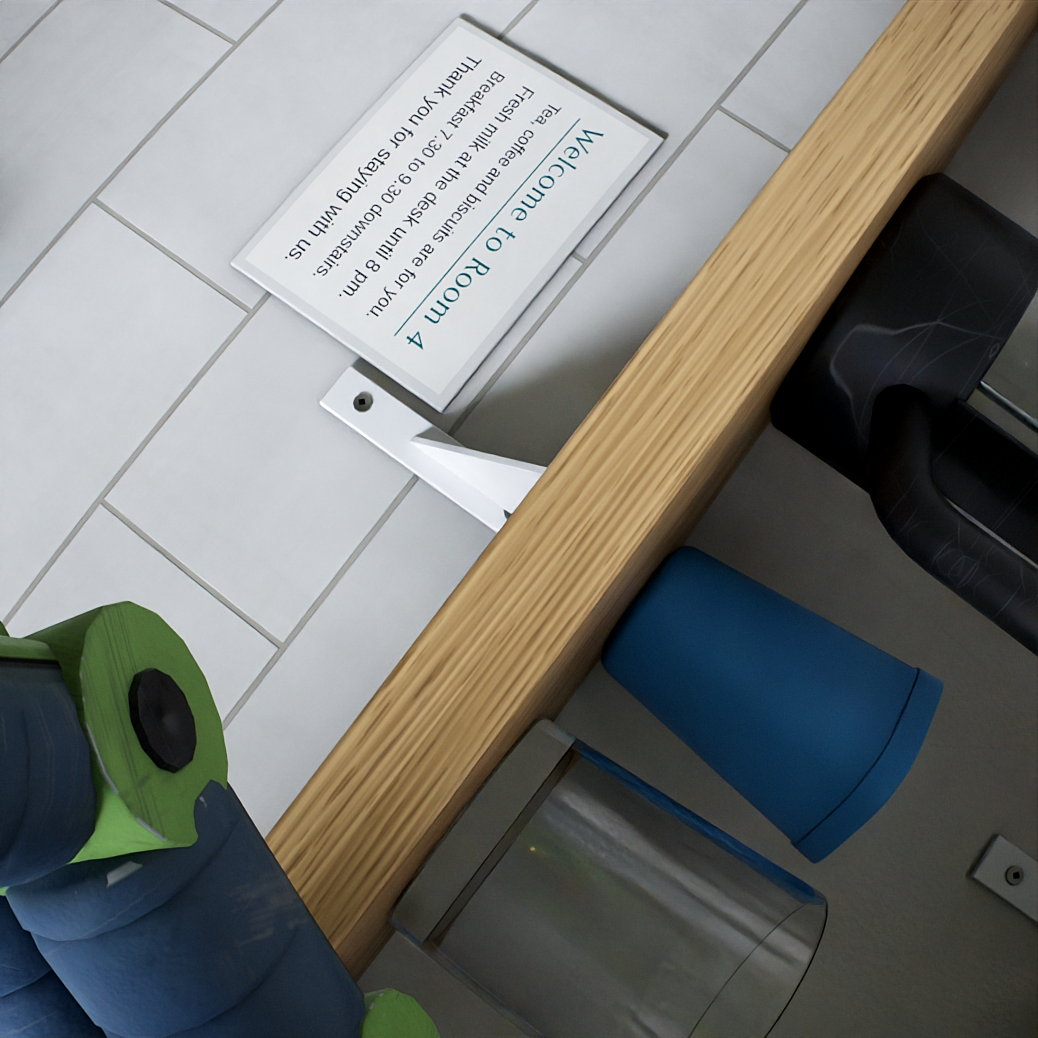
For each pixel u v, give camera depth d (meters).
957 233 0.325
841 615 0.469
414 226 0.496
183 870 0.063
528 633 0.241
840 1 0.531
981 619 0.468
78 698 0.058
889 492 0.294
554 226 0.496
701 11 0.528
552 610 0.242
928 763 0.454
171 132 0.514
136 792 0.060
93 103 0.519
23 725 0.054
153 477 0.475
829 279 0.260
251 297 0.493
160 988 0.063
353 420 0.475
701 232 0.500
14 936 0.070
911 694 0.369
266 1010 0.066
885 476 0.297
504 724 0.237
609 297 0.492
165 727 0.064
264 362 0.486
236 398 0.483
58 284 0.496
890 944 0.437
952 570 0.286
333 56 0.523
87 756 0.058
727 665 0.366
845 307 0.327
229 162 0.509
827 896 0.442
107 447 0.478
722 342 0.256
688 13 0.528
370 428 0.474
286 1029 0.066
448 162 0.504
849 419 0.341
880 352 0.326
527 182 0.501
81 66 0.524
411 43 0.524
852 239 0.262
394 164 0.504
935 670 0.463
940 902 0.441
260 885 0.067
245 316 0.491
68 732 0.057
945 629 0.467
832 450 0.357
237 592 0.463
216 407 0.482
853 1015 0.431
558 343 0.488
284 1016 0.066
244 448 0.477
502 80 0.514
